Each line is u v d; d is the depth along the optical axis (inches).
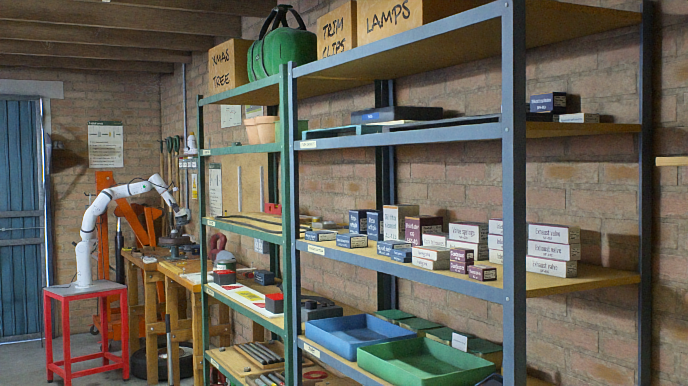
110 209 240.66
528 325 79.13
